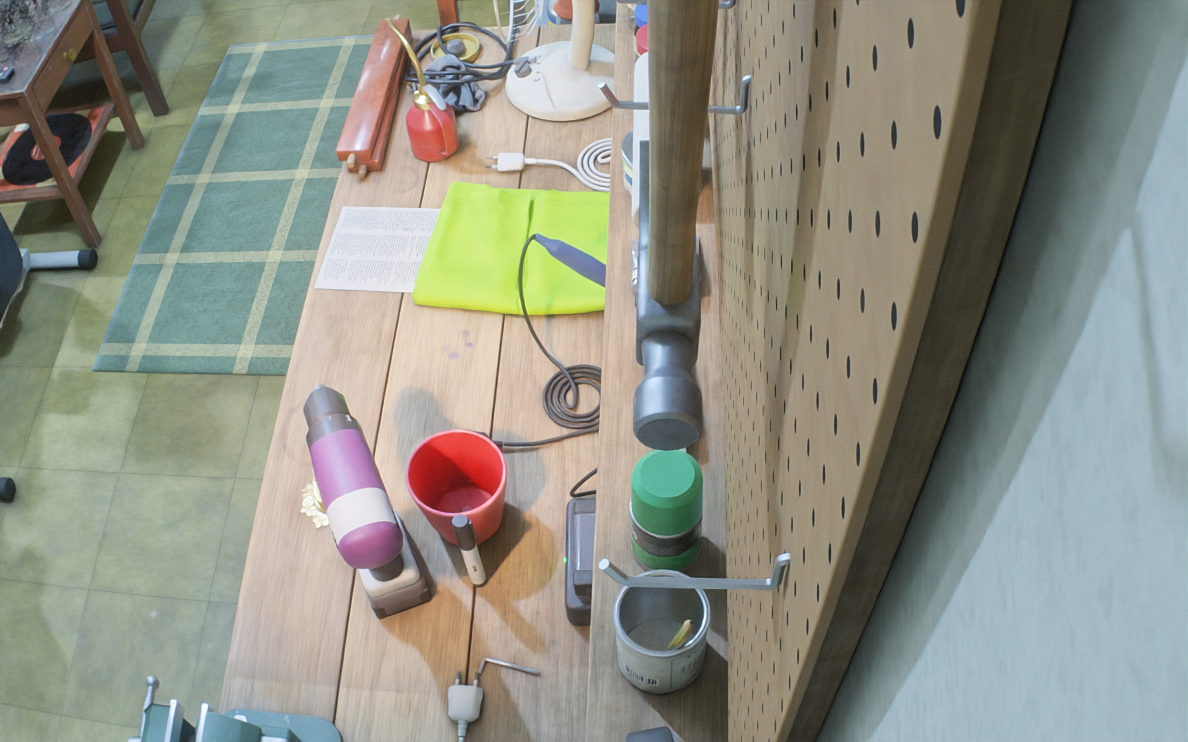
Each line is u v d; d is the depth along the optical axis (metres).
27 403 2.465
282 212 2.795
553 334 1.377
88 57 2.893
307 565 1.197
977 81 0.157
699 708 0.826
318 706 1.093
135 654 2.058
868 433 0.241
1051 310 0.178
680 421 0.419
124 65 3.297
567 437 1.281
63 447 2.380
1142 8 0.130
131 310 2.623
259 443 2.364
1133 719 0.133
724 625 0.868
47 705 1.983
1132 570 0.139
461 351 1.368
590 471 1.255
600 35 1.749
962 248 0.201
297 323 2.562
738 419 0.677
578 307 1.380
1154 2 0.126
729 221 0.763
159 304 2.628
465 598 1.166
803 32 0.339
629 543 0.918
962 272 0.207
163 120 3.089
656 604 0.848
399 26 1.727
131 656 2.055
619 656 0.826
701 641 0.785
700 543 0.898
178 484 2.307
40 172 2.705
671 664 0.783
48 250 2.788
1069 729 0.158
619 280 1.093
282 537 1.220
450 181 1.554
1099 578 0.152
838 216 0.283
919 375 0.234
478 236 1.466
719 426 0.984
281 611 1.163
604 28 1.761
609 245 1.122
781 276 0.427
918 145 0.188
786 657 0.389
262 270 2.674
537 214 1.486
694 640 0.772
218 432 2.387
